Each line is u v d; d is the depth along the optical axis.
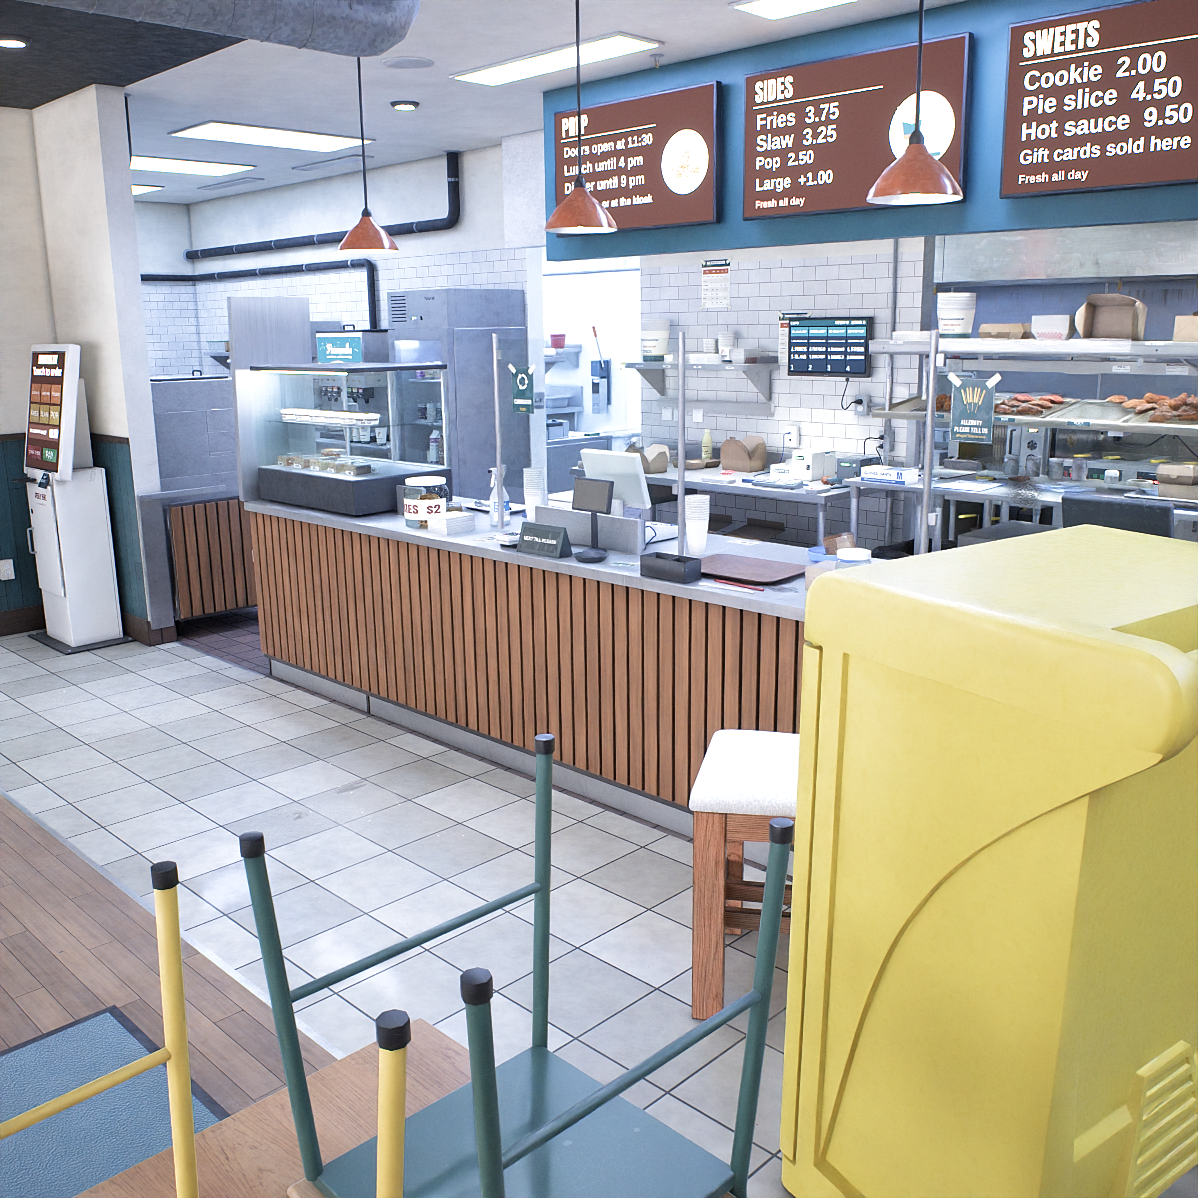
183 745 4.892
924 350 5.356
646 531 4.382
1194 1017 2.076
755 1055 1.259
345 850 3.885
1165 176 4.039
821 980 2.128
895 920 1.971
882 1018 2.057
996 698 1.713
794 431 6.589
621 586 3.922
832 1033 2.147
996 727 1.740
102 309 6.143
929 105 4.610
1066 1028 1.751
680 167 5.550
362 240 5.119
